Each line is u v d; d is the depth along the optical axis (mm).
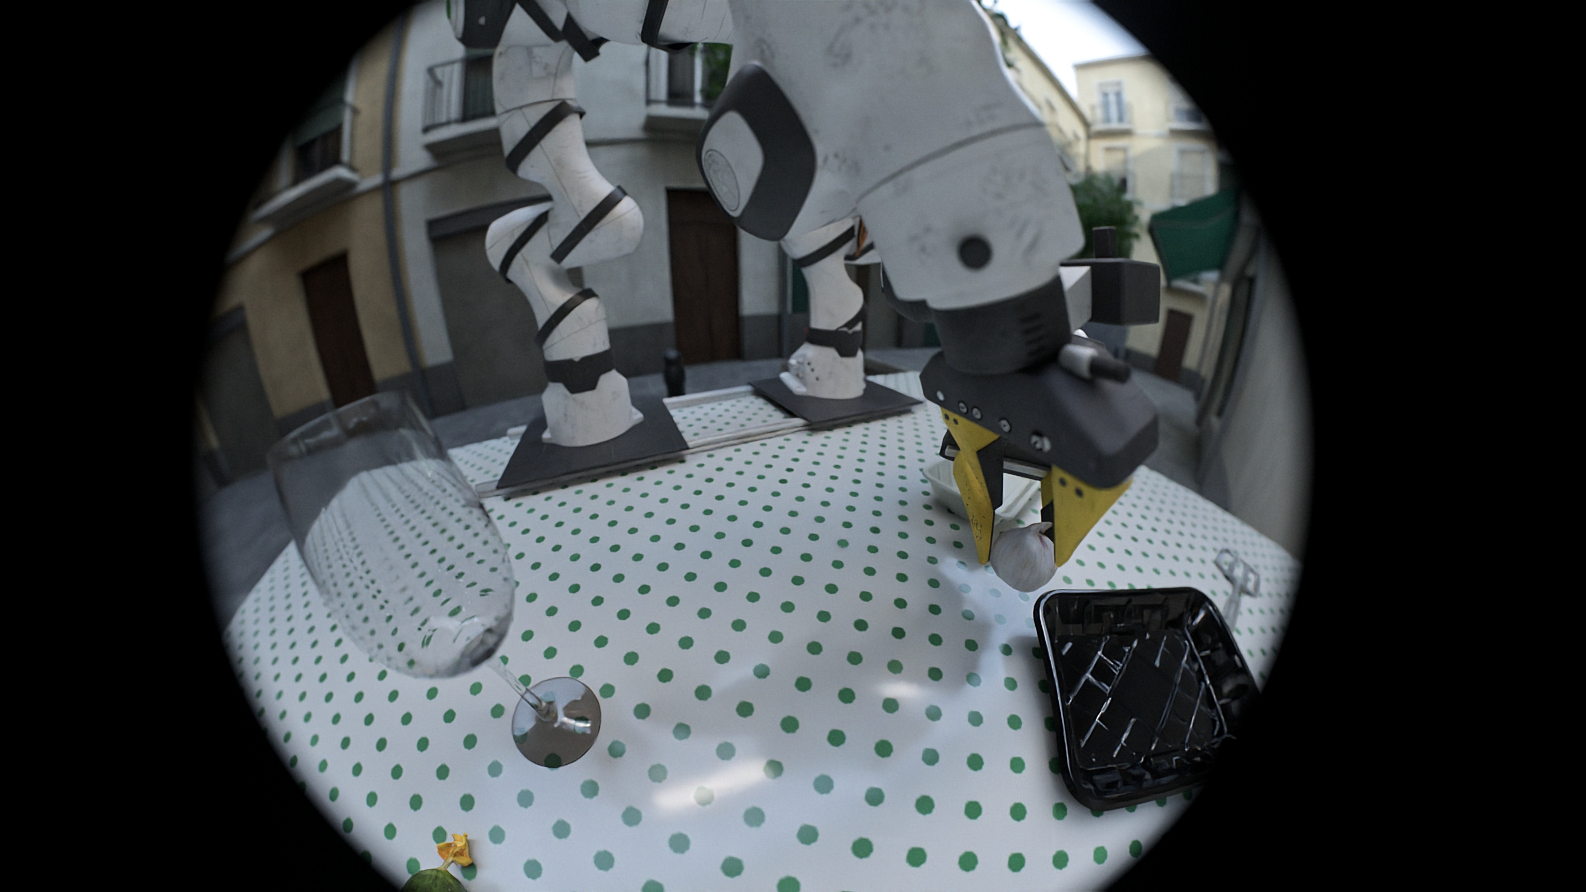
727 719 182
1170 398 4500
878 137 80
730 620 256
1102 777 87
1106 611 179
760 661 222
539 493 424
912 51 53
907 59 56
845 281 574
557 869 83
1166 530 270
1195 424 2952
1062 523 123
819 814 124
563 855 91
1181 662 118
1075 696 146
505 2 91
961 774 130
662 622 253
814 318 641
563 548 328
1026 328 98
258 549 980
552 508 393
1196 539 237
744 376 4410
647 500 412
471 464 504
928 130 68
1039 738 133
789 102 92
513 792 117
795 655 225
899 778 137
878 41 54
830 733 170
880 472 460
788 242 542
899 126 73
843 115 83
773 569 307
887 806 123
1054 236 71
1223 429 1333
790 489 429
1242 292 1365
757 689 202
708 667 218
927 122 67
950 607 250
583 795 127
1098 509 94
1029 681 173
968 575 279
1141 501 336
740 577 299
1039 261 76
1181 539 247
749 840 112
